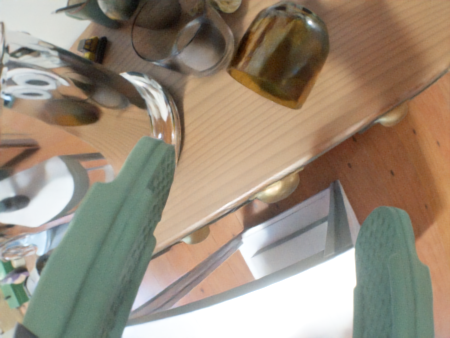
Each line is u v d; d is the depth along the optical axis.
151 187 0.074
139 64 0.339
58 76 0.155
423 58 0.208
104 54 0.366
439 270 0.907
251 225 1.249
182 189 0.325
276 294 0.295
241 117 0.291
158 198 0.083
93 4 0.267
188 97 0.313
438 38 0.194
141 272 0.075
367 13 0.226
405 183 0.975
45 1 0.275
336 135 0.255
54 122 0.151
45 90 0.142
